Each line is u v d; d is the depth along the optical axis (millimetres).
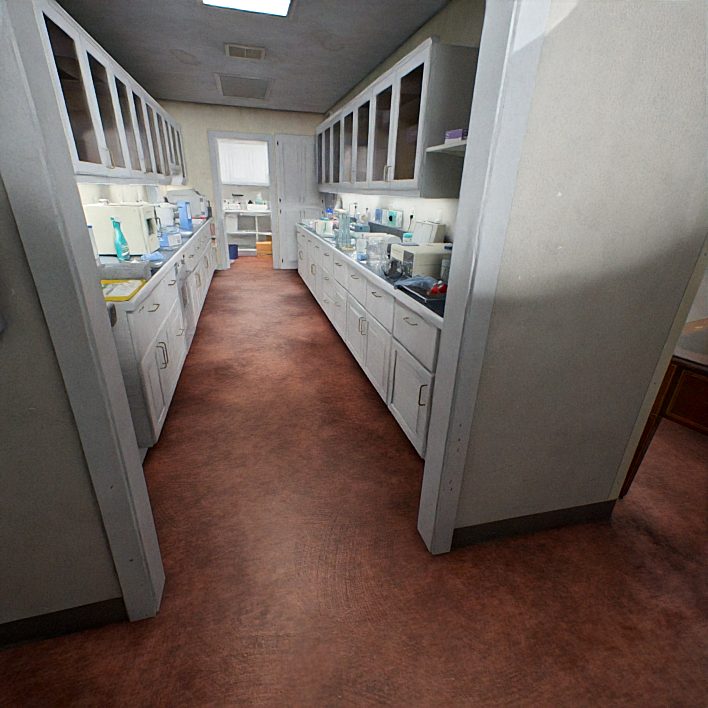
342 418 2459
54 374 961
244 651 1225
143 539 1215
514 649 1254
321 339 3749
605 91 1027
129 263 2110
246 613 1330
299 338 3758
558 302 1251
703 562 1581
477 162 1066
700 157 1173
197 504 1770
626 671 1215
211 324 4068
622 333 1369
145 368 1873
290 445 2187
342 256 3135
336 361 3276
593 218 1164
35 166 787
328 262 3792
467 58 2245
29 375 948
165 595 1383
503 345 1264
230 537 1609
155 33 3239
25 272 866
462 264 1172
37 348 930
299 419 2436
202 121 5903
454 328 1244
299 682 1154
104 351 1002
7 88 736
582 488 1652
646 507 1840
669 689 1180
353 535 1632
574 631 1313
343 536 1626
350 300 3065
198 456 2081
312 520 1699
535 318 1253
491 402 1346
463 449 1376
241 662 1198
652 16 986
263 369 3094
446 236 2764
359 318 2730
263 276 6346
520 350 1289
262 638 1260
